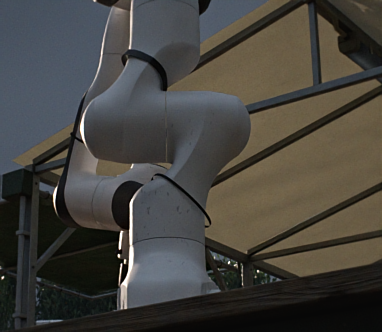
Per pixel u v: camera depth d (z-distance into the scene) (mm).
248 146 4980
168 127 1593
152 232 1535
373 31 4349
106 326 1268
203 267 1530
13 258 5705
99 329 1272
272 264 6258
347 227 6052
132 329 1244
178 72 1679
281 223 5799
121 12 1886
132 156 1616
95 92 1911
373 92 4776
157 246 1523
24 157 4637
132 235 1563
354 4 4129
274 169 5230
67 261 5784
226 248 5786
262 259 5924
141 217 1553
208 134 1589
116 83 1640
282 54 4394
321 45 4401
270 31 4230
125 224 1872
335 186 5548
